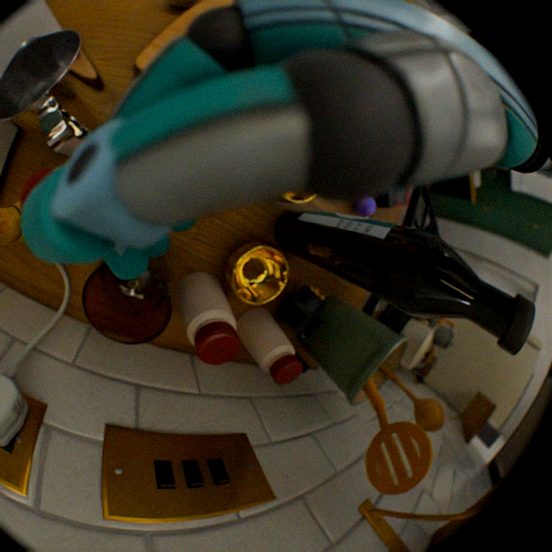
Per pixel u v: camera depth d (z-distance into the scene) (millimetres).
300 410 242
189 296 192
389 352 174
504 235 600
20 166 112
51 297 181
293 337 332
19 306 143
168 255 216
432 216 369
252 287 233
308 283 296
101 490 54
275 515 76
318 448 171
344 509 76
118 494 57
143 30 88
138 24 79
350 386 196
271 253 212
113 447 91
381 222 118
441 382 600
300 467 138
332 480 120
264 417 206
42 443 57
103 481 61
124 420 124
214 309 166
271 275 233
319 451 166
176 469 99
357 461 151
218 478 100
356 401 217
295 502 91
